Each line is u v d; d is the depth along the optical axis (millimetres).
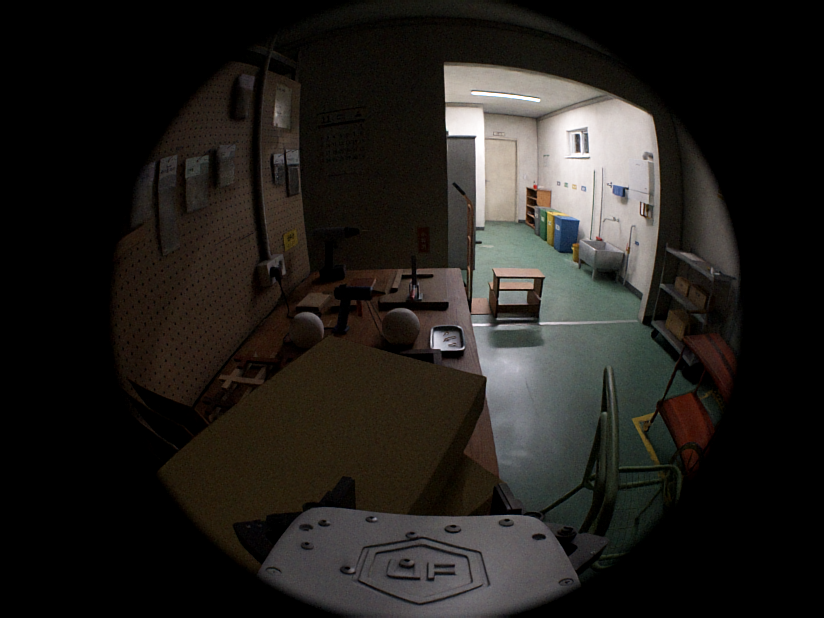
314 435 232
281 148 975
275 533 95
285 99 900
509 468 1348
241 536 78
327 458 211
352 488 156
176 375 500
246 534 81
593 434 1464
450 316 954
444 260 2404
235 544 115
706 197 1529
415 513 184
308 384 294
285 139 991
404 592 51
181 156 441
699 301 1650
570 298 3148
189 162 472
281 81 818
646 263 2923
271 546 80
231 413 244
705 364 868
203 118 468
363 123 1957
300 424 243
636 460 1204
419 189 2175
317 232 1195
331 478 194
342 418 253
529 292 3002
